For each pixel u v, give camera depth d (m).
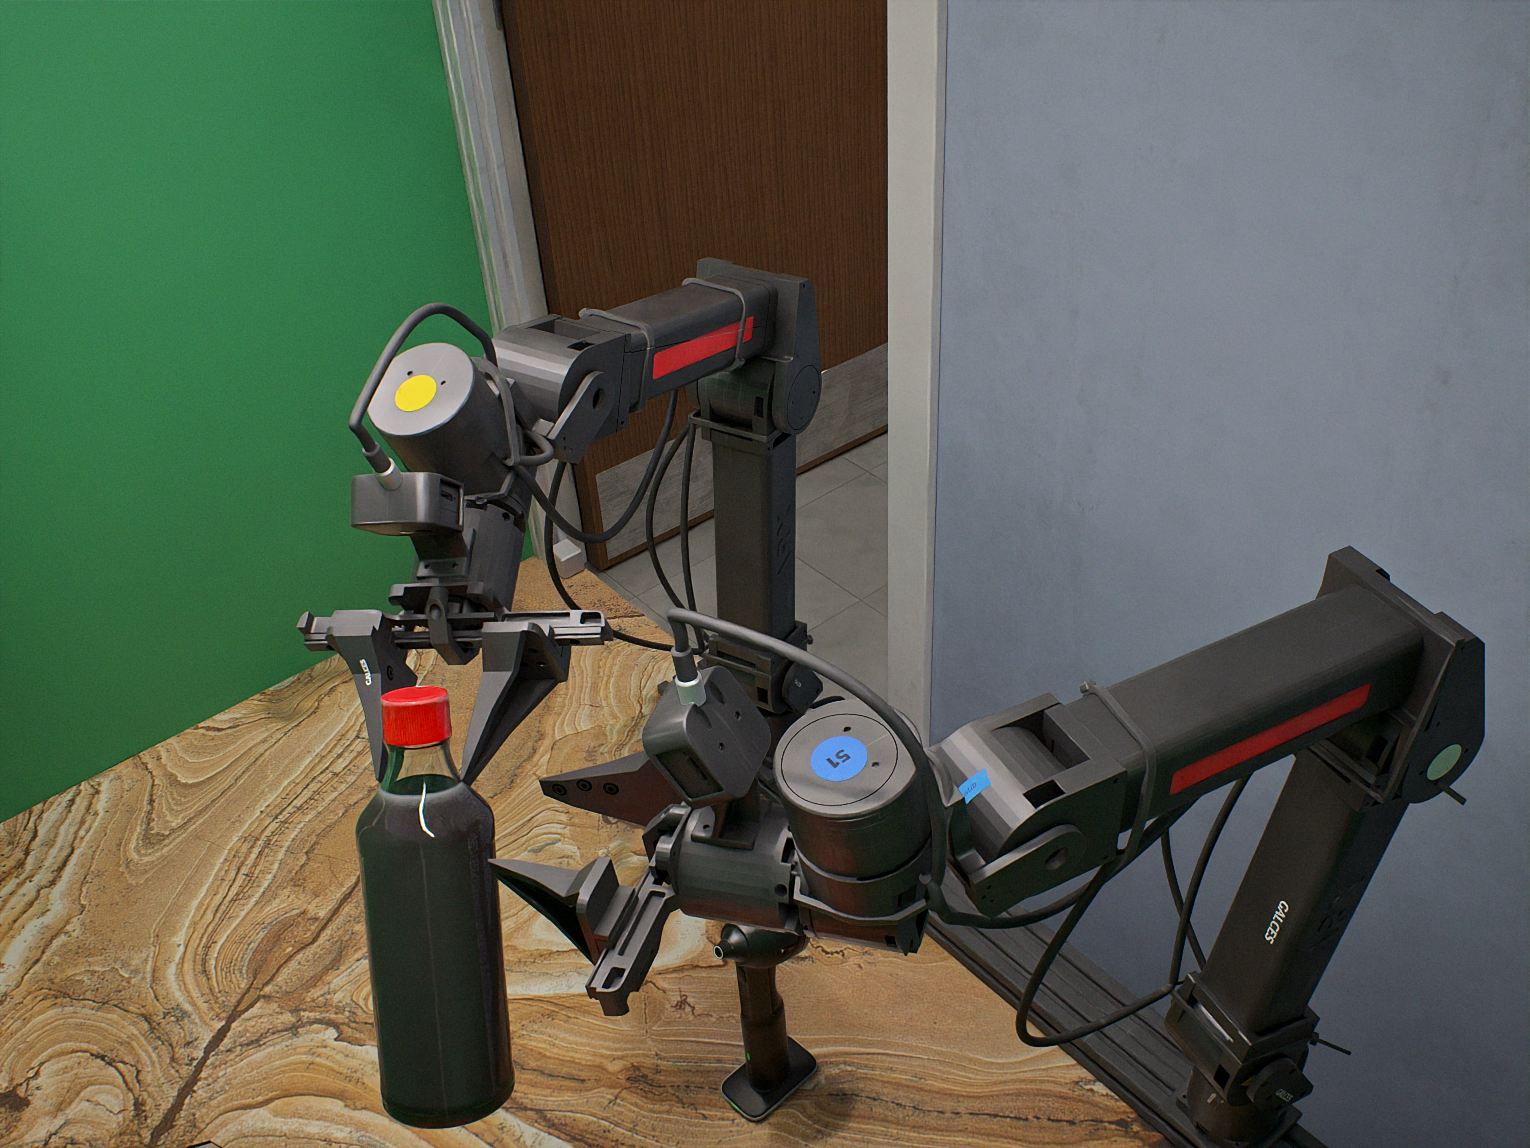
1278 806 0.821
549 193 2.356
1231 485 1.309
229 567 1.352
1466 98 0.987
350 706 1.417
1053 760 0.650
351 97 1.219
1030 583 1.597
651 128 2.420
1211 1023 0.898
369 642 0.752
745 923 0.652
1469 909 1.303
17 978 1.176
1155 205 1.238
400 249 1.316
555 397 0.815
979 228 1.418
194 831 1.296
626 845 1.257
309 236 1.253
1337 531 1.237
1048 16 1.238
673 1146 1.030
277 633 1.421
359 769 1.347
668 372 0.917
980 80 1.331
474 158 1.290
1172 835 1.594
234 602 1.373
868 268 2.898
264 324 1.263
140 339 1.197
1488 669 1.177
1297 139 1.104
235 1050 1.111
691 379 0.942
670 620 0.583
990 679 1.737
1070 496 1.485
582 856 1.249
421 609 0.788
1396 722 0.739
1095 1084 1.049
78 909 1.231
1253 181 1.151
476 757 0.734
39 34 1.042
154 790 1.340
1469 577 1.153
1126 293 1.307
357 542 1.433
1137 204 1.253
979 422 1.546
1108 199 1.275
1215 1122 0.955
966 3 1.303
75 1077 1.099
